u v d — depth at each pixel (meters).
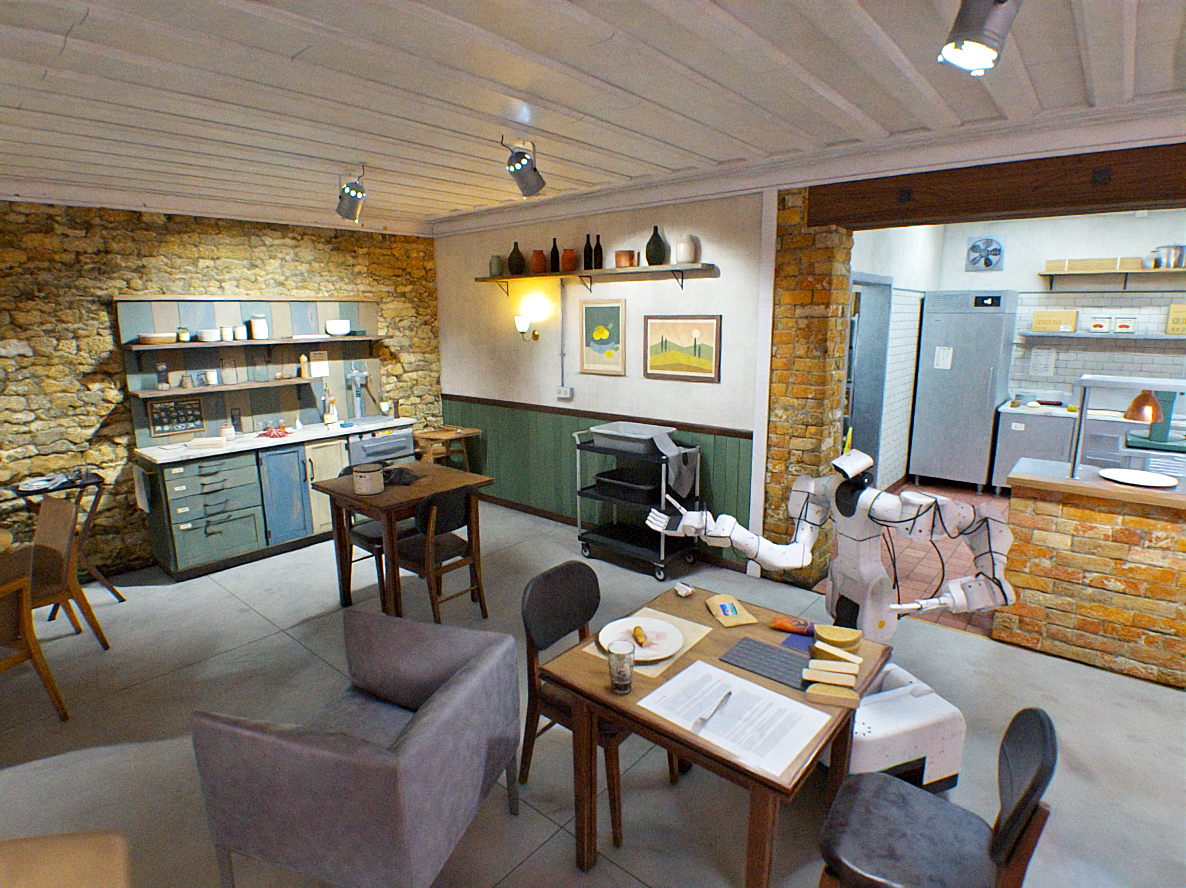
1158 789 2.310
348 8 1.827
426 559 3.481
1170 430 5.172
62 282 3.961
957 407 6.182
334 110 2.680
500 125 2.944
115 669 3.203
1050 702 2.877
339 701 2.174
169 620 3.742
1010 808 1.402
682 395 4.527
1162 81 2.350
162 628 3.643
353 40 2.015
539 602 2.278
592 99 2.666
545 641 2.284
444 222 5.800
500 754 2.033
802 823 2.217
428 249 6.064
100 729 2.721
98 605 3.930
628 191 4.429
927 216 3.338
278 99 2.522
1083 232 5.945
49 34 1.896
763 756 1.491
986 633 3.530
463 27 1.945
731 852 2.099
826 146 3.368
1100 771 2.421
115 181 3.908
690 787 2.402
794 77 2.347
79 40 1.955
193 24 1.890
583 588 2.466
